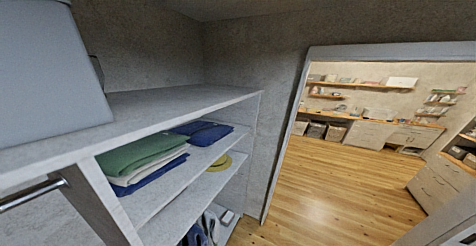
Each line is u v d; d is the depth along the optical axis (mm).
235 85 1040
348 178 2300
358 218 1669
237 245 1374
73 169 246
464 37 548
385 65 2857
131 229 334
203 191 808
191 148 740
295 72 841
